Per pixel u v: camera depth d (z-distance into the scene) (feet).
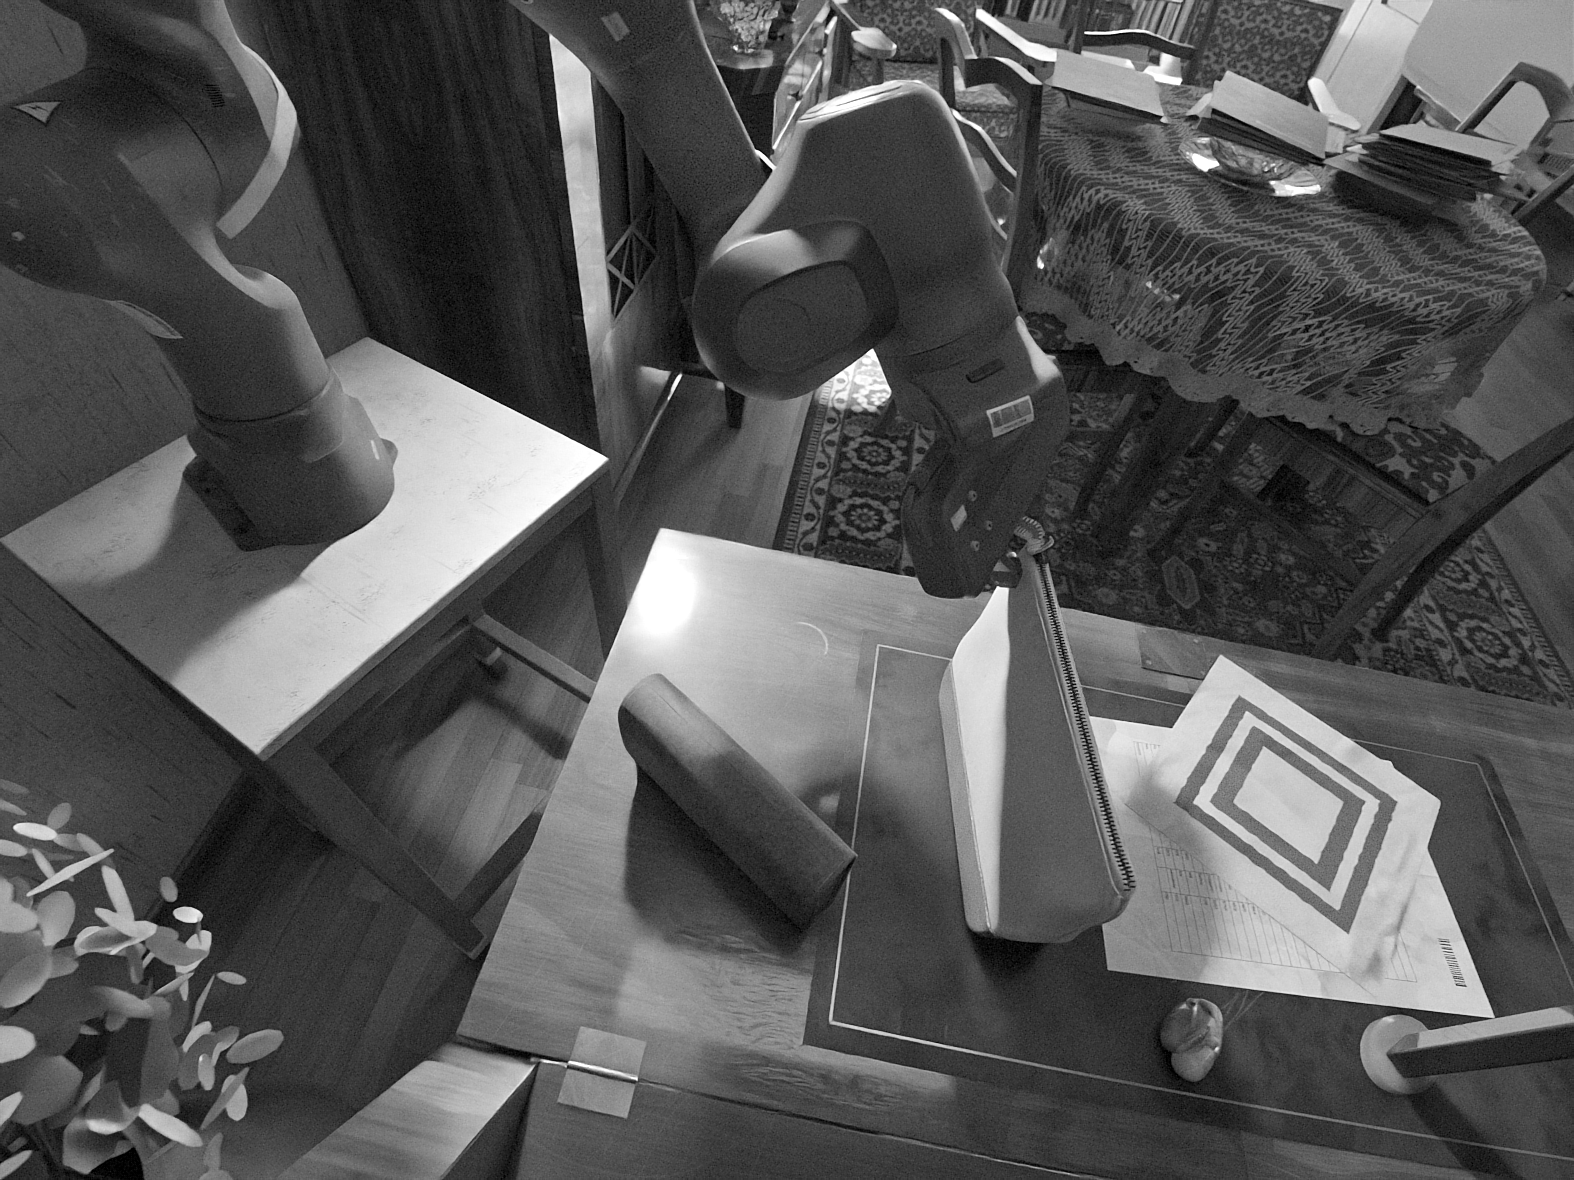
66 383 2.793
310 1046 3.520
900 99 1.140
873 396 7.369
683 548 2.367
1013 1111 1.473
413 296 4.158
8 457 2.633
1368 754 2.104
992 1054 1.535
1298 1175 1.437
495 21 3.027
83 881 3.264
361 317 4.452
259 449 2.053
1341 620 5.151
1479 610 6.283
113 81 1.456
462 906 3.399
